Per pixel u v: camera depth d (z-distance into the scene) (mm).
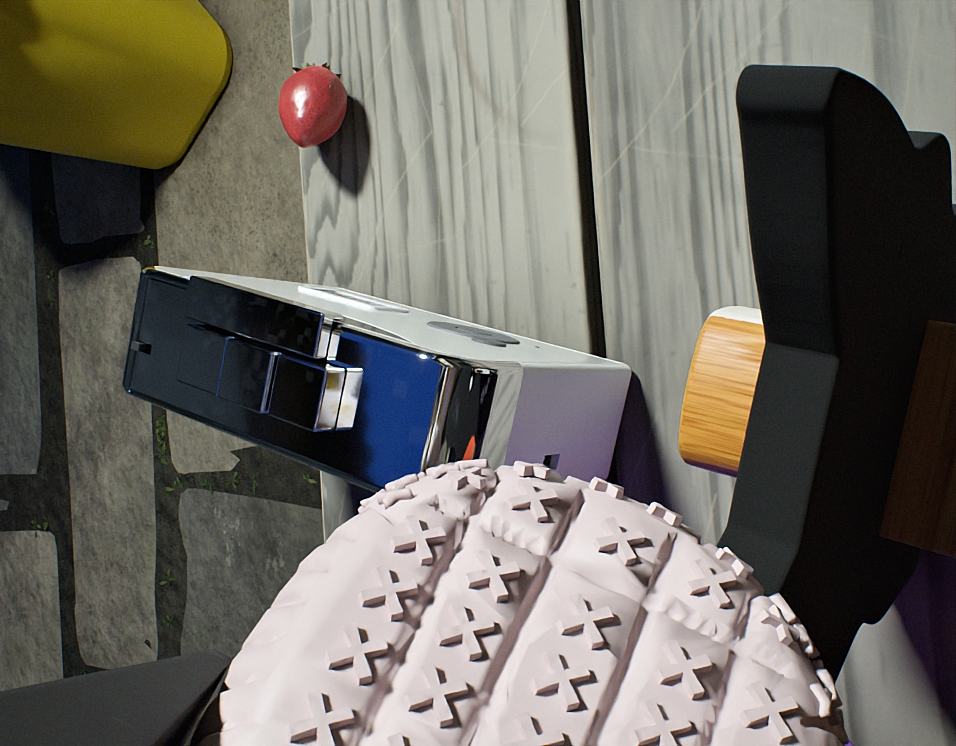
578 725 64
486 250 298
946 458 172
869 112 111
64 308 1796
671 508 265
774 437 130
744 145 107
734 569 77
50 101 1363
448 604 68
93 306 1751
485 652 66
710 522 259
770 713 66
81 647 1757
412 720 62
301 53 340
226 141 1574
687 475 262
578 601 69
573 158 282
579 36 291
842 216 111
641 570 74
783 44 250
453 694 63
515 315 292
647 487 268
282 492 1502
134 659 1680
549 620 69
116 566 1709
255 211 1538
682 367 263
